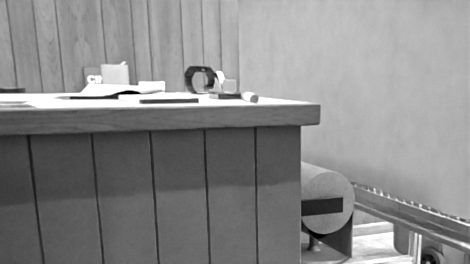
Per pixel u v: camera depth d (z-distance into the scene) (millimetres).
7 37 2745
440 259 2932
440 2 1137
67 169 1038
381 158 1395
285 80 1824
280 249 1254
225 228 1190
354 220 3796
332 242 1515
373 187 1438
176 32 3048
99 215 1085
